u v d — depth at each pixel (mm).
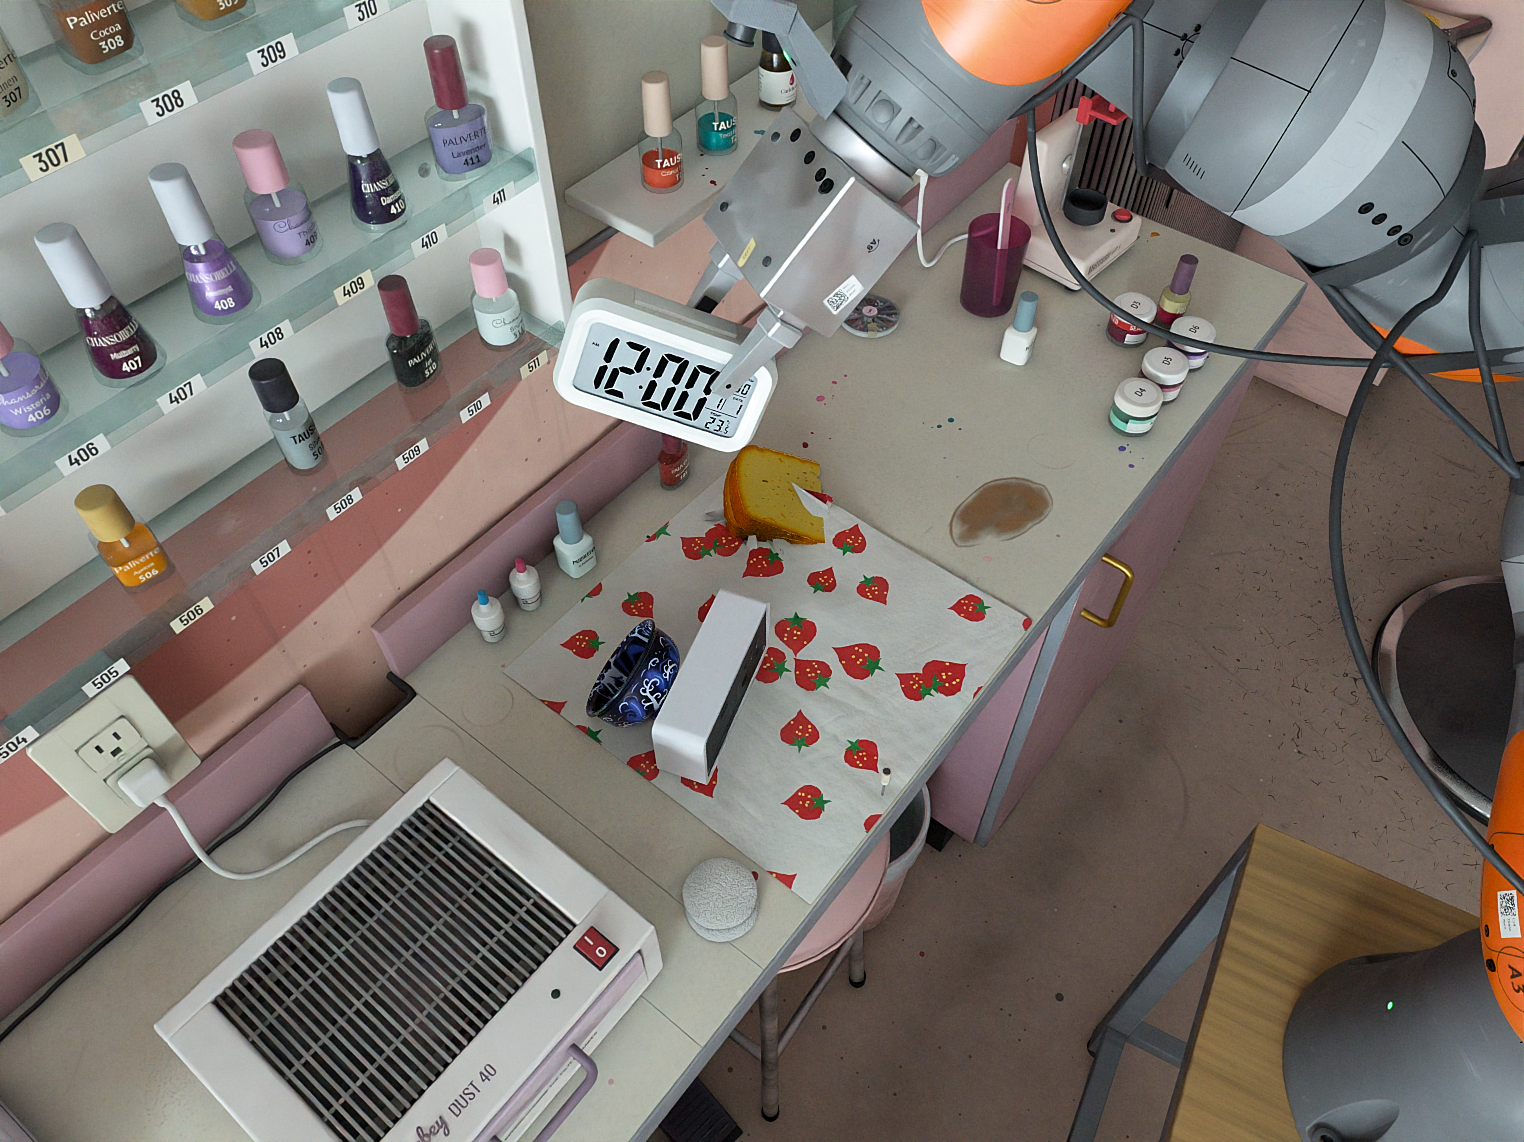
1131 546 1329
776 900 859
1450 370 742
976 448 1156
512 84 668
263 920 849
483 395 770
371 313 759
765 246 652
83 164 563
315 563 858
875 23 601
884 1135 1543
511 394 943
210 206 629
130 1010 808
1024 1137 1541
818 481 1122
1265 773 1885
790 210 644
